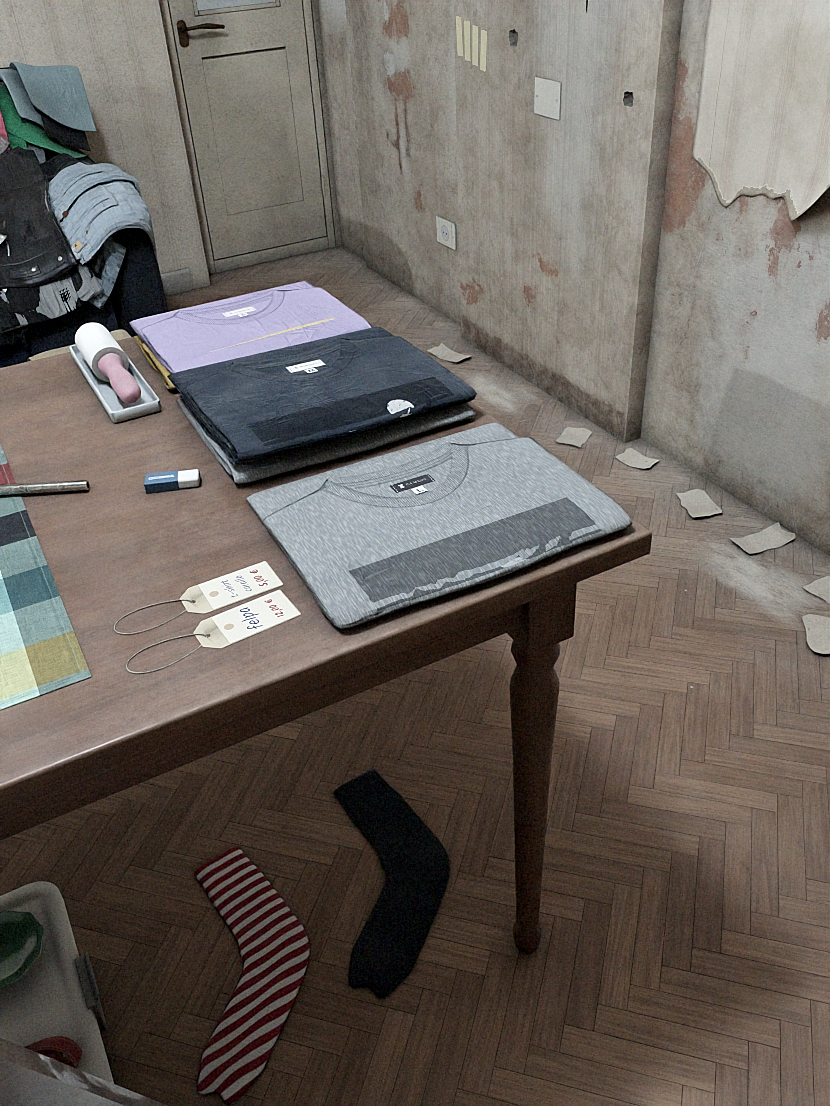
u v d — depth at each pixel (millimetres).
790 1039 1264
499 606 872
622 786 1621
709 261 2149
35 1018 1178
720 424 2288
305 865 1525
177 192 3495
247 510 995
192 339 1288
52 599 886
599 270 2422
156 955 1410
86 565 929
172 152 3418
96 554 943
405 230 3412
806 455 2078
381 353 1197
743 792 1598
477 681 1847
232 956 1403
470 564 872
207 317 1351
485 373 2960
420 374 1147
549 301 2663
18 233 2566
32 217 2582
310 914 1454
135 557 936
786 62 1805
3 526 992
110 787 835
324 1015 1323
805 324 1967
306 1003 1338
